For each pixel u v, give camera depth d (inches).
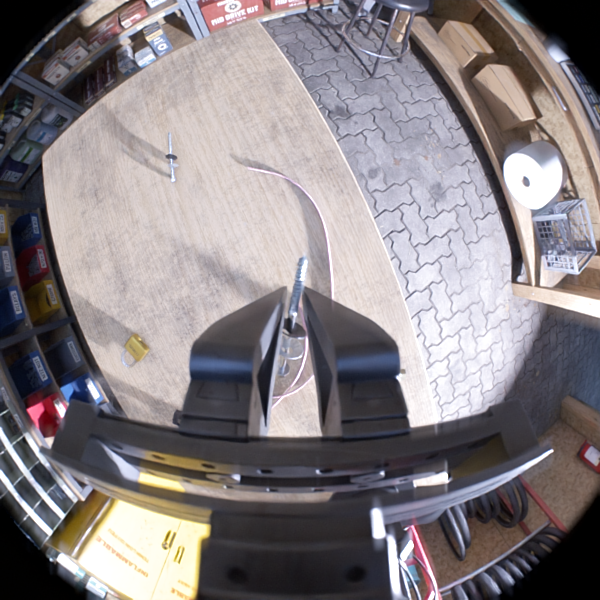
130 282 15.31
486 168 47.68
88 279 15.27
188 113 13.72
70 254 14.98
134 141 13.91
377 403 2.60
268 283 15.35
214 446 2.24
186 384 16.30
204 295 15.44
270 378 4.20
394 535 12.96
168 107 13.59
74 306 15.56
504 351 54.28
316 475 2.33
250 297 15.46
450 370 54.62
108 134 13.71
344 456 2.19
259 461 2.15
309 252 15.10
